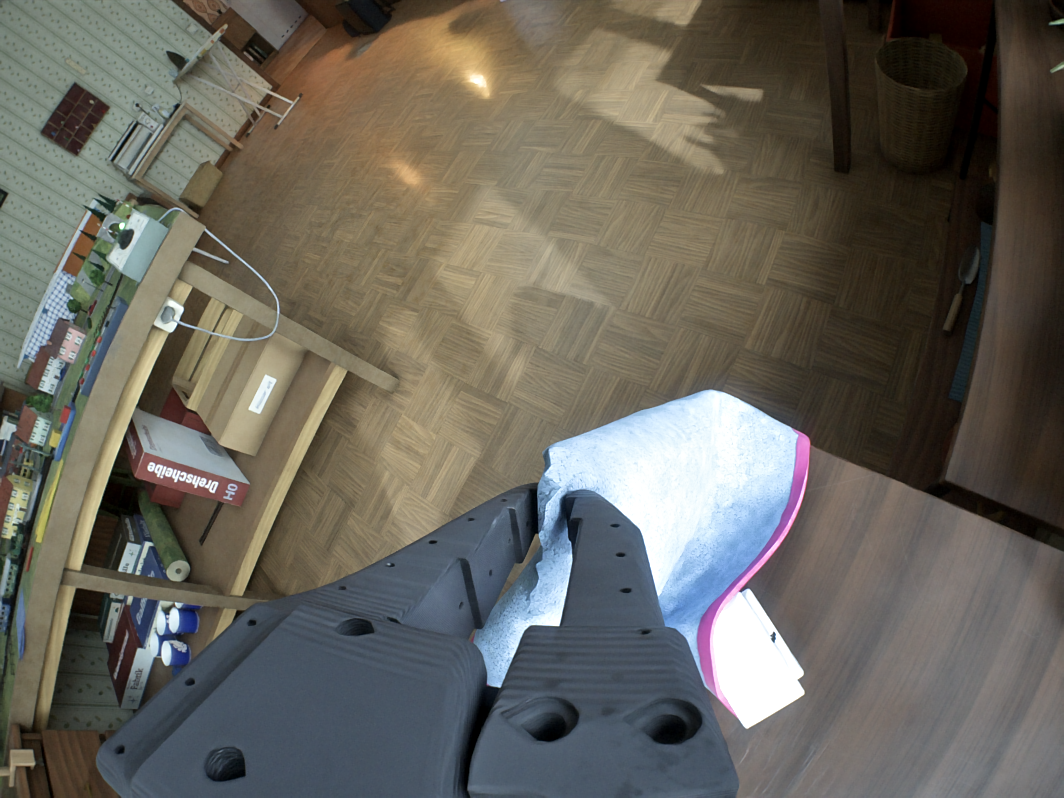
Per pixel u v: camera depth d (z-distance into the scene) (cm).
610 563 7.8
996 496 25.5
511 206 152.4
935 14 88.5
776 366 96.7
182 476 112.3
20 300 277.6
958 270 69.4
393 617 6.5
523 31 197.3
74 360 102.1
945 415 64.7
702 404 21.7
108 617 143.3
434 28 251.6
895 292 87.9
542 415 120.3
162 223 88.8
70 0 217.6
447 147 184.8
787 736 17.3
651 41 152.3
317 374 129.6
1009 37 32.6
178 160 348.5
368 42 304.6
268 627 5.7
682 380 106.1
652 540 14.4
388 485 136.6
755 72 125.1
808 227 102.5
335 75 307.2
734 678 15.5
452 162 178.6
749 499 21.8
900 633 16.6
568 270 132.0
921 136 80.7
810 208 103.6
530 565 11.9
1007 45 32.6
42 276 287.7
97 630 156.3
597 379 116.5
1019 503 24.4
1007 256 29.2
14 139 231.5
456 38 228.7
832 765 15.8
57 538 75.9
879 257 91.7
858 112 104.2
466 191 166.9
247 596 128.5
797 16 124.8
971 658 14.5
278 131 320.5
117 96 283.2
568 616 6.6
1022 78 31.1
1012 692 12.9
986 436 27.1
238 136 381.4
